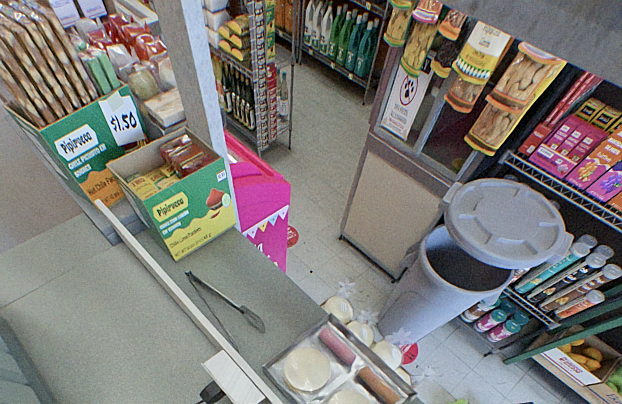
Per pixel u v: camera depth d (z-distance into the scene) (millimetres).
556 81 841
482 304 1283
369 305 1558
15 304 404
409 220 1264
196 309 309
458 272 1184
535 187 1193
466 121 1145
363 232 1531
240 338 393
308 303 416
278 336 395
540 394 1394
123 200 438
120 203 435
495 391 1394
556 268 969
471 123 1141
